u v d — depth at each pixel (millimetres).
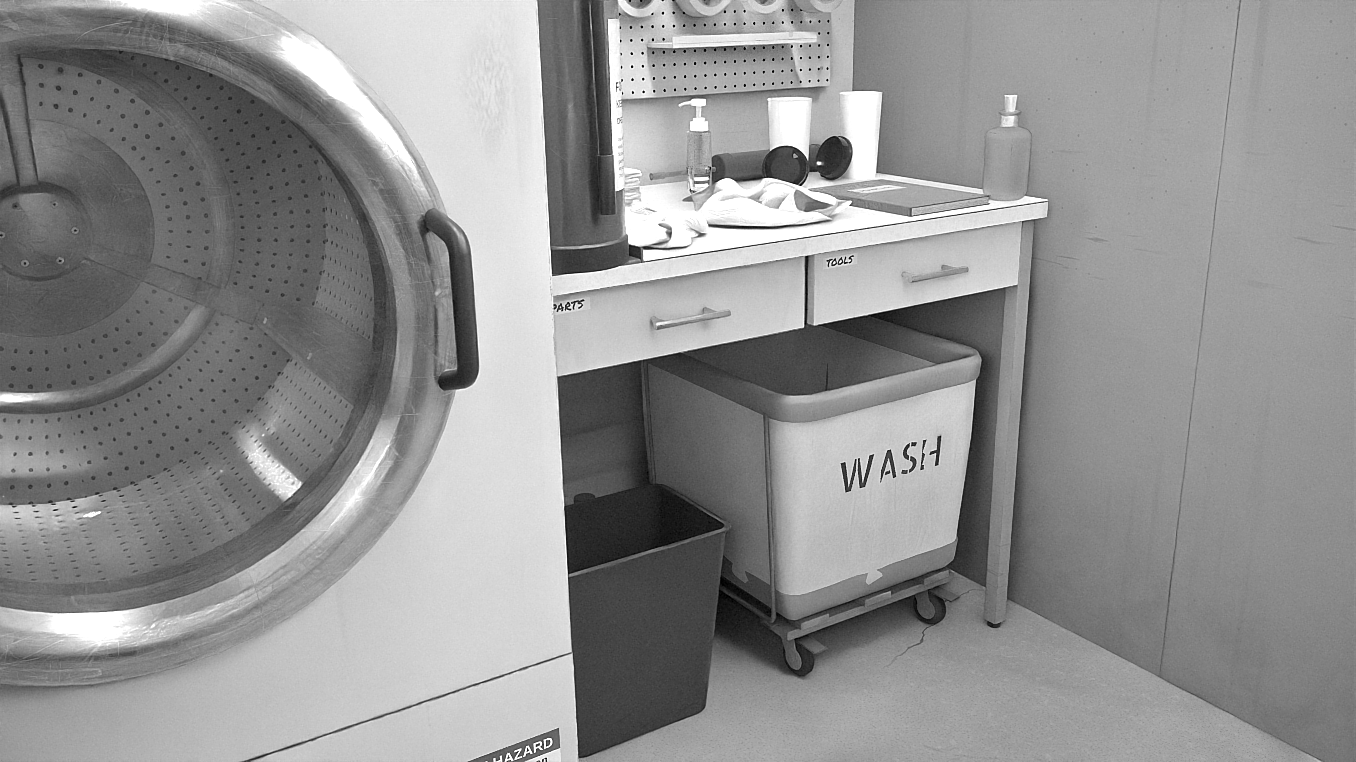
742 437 2216
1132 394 2227
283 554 1190
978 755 2070
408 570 1312
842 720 2178
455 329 1167
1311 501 1965
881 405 2188
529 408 1345
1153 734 2119
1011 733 2130
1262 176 1934
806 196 2075
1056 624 2496
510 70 1233
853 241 1974
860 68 2692
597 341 1771
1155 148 2091
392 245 1171
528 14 1228
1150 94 2080
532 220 1289
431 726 1379
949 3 2433
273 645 1247
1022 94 2317
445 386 1213
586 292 1740
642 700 2112
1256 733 2116
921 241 2086
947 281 2146
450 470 1310
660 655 2100
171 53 1023
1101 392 2287
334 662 1290
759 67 2551
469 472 1323
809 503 2156
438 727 1384
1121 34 2107
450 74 1199
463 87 1209
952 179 2515
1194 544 2172
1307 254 1895
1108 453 2299
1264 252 1955
